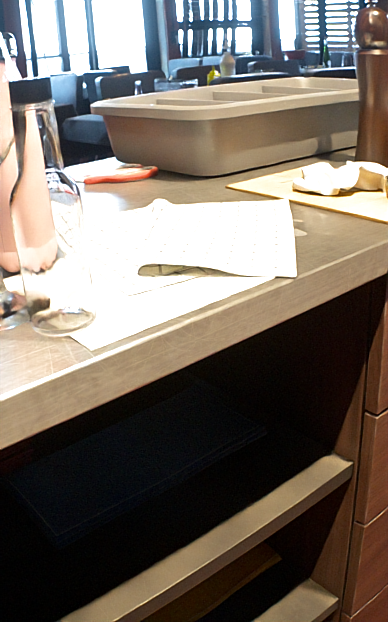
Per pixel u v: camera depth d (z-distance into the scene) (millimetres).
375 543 771
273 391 786
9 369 381
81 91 4190
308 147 906
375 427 668
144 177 846
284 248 545
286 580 856
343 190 693
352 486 724
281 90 1117
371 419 669
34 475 708
